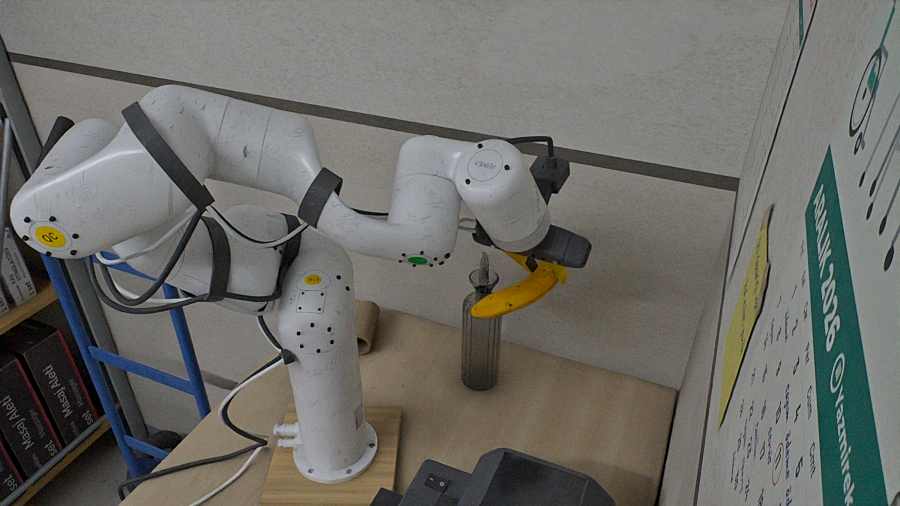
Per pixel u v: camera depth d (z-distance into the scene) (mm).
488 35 947
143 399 1958
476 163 650
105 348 1819
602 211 1020
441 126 1057
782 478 227
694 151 914
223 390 1748
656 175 954
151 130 560
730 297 610
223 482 948
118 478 1968
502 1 914
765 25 800
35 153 1498
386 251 659
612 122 940
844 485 162
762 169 589
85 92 1357
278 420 1047
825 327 219
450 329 1239
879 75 231
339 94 1105
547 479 780
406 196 662
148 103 602
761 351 341
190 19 1149
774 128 571
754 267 464
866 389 163
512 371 1145
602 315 1123
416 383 1119
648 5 841
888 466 137
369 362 1162
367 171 1166
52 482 1954
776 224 416
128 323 1766
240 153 624
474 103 1012
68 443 1856
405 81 1041
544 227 729
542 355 1180
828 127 316
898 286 158
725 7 807
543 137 755
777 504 225
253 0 1077
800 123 421
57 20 1282
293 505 908
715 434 464
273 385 1113
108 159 561
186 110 607
